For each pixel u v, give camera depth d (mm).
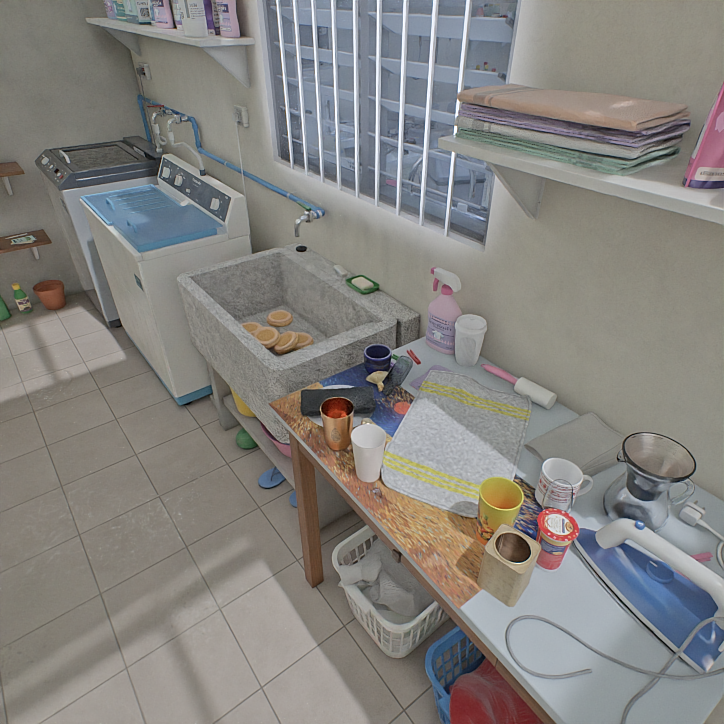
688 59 928
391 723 1503
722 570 999
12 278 3352
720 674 853
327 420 1182
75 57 3033
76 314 3379
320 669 1618
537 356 1433
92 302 3425
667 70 958
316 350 1602
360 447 1097
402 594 1558
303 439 1283
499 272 1436
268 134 2194
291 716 1518
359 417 1336
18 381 2807
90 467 2301
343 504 2039
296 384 1579
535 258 1324
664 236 1058
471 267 1515
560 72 1112
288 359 1564
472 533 1060
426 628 1591
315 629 1716
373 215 1805
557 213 1230
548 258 1293
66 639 1704
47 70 2987
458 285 1459
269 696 1560
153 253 2145
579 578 983
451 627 1720
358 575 1528
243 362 1702
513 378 1428
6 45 2846
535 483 1168
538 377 1458
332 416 1259
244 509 2108
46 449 2394
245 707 1538
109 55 3120
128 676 1611
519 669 854
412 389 1443
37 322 3299
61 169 2786
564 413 1360
